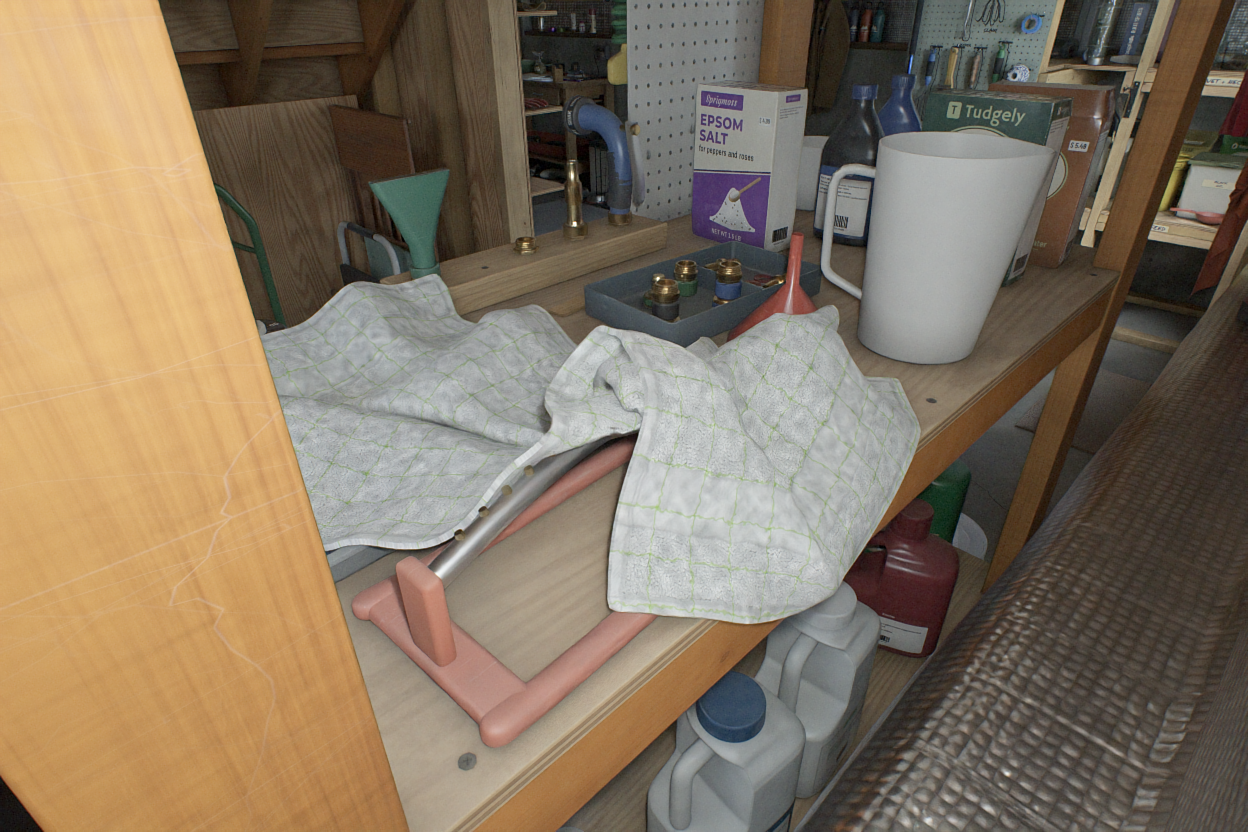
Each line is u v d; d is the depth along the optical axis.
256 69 2.306
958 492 1.204
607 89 6.119
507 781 0.340
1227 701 0.386
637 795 0.953
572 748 0.375
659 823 0.799
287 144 2.291
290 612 0.217
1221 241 1.222
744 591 0.443
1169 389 0.839
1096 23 3.449
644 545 0.421
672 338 0.729
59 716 0.180
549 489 0.516
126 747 0.196
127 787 0.200
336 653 0.236
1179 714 0.448
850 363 0.574
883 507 0.551
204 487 0.185
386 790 0.278
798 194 1.200
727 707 0.735
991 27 3.109
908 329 0.692
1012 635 0.511
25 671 0.171
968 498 2.417
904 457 0.568
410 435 0.546
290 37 2.365
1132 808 0.400
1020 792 0.409
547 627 0.421
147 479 0.174
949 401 0.645
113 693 0.188
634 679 0.392
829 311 0.633
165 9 2.110
